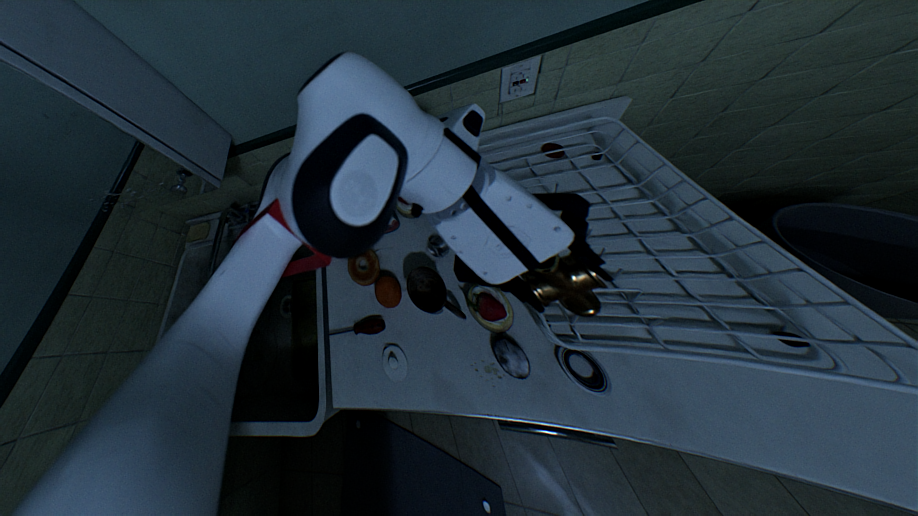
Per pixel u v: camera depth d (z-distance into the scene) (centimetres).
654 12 48.9
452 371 55.1
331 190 19.2
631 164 62.3
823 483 41.0
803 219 96.9
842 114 71.2
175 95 57.5
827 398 43.3
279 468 122.2
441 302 61.1
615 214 58.6
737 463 42.6
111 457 15.3
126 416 16.8
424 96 62.1
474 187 26.8
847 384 43.5
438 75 58.3
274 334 102.5
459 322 58.5
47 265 72.5
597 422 46.6
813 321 46.2
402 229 73.9
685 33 52.8
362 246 20.0
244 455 108.3
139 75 51.0
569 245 28.1
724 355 45.1
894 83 64.5
